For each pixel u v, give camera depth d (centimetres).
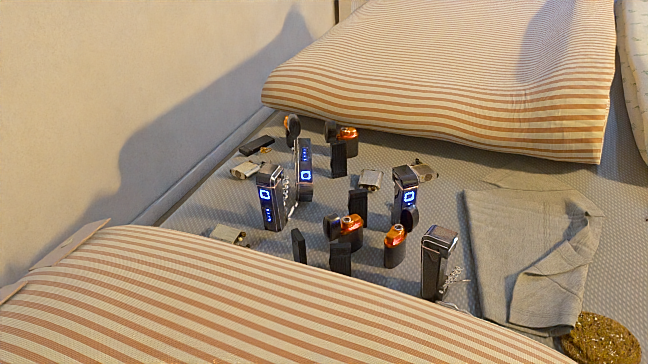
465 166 91.7
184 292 49.1
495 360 43.8
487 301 64.5
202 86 170.6
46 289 50.9
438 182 88.0
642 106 91.9
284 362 42.6
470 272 70.4
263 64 204.9
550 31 112.6
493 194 84.2
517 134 86.3
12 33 106.5
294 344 44.1
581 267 68.9
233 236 76.5
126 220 149.7
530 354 45.8
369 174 88.1
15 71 108.8
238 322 46.0
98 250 57.0
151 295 48.8
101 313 46.8
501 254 72.4
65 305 47.9
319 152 97.5
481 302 64.7
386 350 43.2
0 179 110.7
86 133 129.7
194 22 160.1
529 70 97.7
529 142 85.7
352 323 45.9
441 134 91.7
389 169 91.9
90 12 123.4
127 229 63.5
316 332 45.1
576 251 71.5
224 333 45.0
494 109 88.9
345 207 83.3
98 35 127.0
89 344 43.9
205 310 47.1
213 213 83.1
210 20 167.4
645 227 76.5
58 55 117.7
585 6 111.0
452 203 83.1
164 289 49.5
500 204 81.7
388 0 143.8
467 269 70.9
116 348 43.6
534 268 68.7
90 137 131.2
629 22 128.8
